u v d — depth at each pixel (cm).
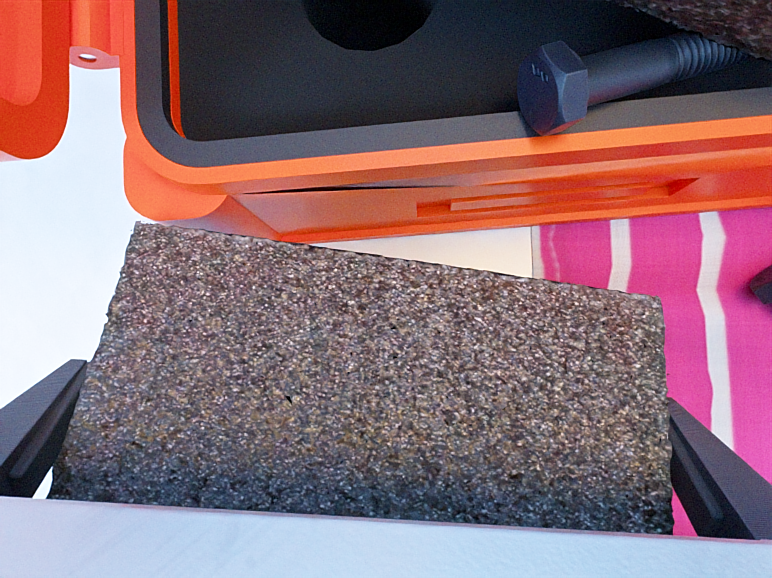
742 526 8.4
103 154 16.6
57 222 16.5
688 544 5.1
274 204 12.1
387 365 10.0
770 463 14.3
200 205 11.2
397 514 9.2
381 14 14.8
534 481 9.5
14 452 8.6
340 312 10.3
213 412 9.6
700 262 14.9
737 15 8.7
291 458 9.4
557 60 8.7
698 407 14.6
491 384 10.0
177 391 9.7
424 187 11.5
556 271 15.2
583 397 10.0
